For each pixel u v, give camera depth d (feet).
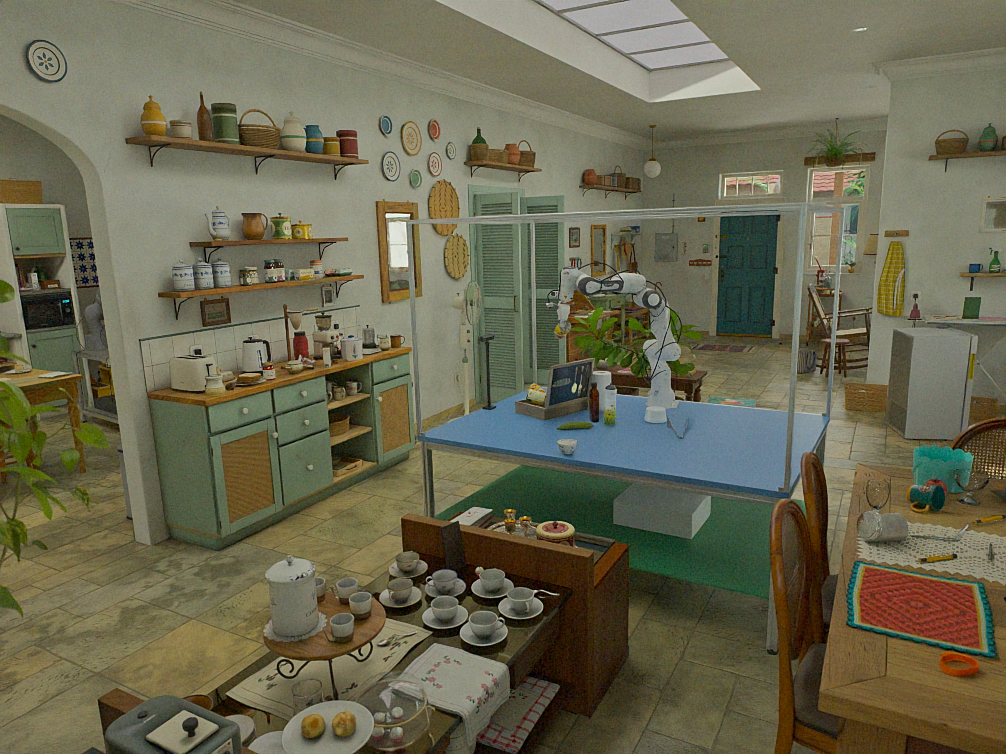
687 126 32.472
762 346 33.835
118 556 13.134
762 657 9.499
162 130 12.515
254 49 14.828
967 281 20.966
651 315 13.134
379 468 17.351
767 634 9.524
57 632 10.625
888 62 20.446
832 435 19.336
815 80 22.870
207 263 13.672
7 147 23.700
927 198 21.051
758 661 9.415
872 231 33.145
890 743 4.805
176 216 13.520
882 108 28.922
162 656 9.920
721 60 24.453
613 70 22.646
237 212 14.763
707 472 9.832
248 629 10.545
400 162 19.437
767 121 31.628
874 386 22.566
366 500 15.561
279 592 6.048
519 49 17.916
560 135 28.359
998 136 19.953
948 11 15.713
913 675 4.989
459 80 20.918
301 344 15.802
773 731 8.108
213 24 13.825
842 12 15.559
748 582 9.968
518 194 21.927
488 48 17.732
